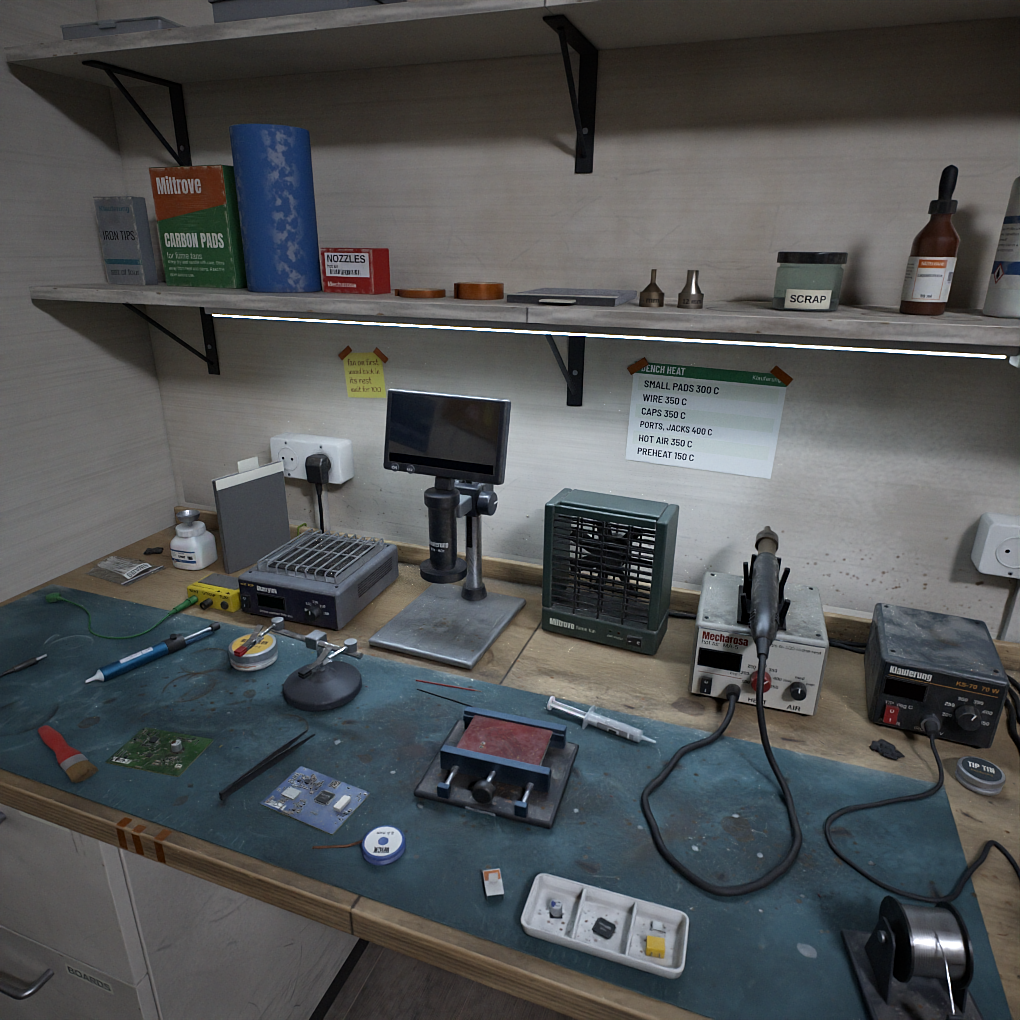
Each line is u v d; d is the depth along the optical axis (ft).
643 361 3.312
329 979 4.079
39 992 2.968
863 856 2.123
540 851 2.127
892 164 2.741
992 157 2.629
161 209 3.526
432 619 3.367
